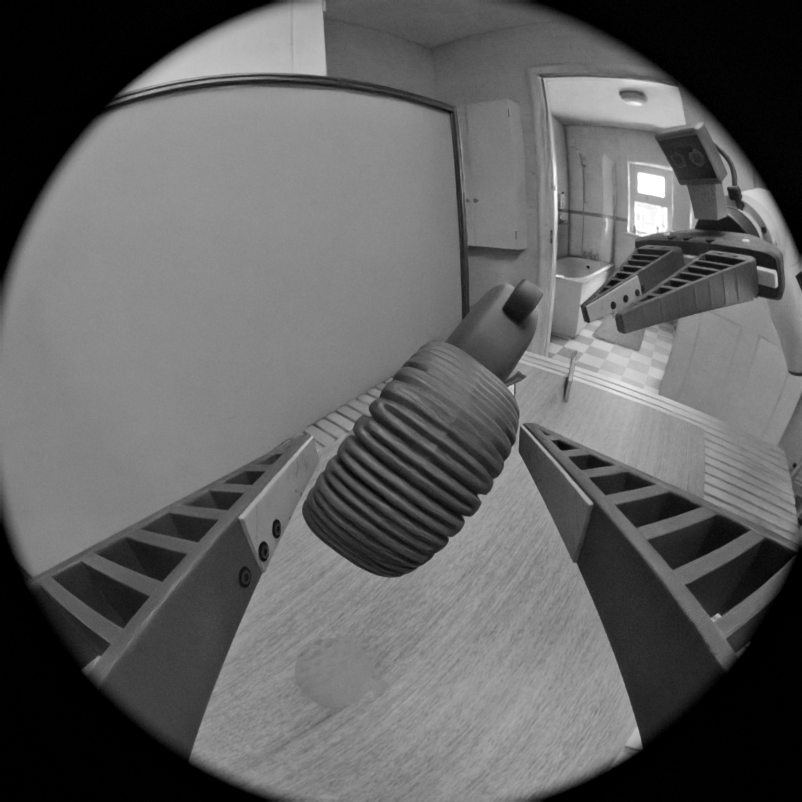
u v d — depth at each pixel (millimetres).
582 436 624
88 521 372
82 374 333
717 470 462
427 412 75
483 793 140
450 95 1405
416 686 282
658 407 672
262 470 74
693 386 1212
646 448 562
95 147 197
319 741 213
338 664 309
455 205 862
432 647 326
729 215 111
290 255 567
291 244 558
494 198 1541
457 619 356
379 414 74
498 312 116
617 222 3034
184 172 347
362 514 75
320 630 352
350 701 265
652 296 119
